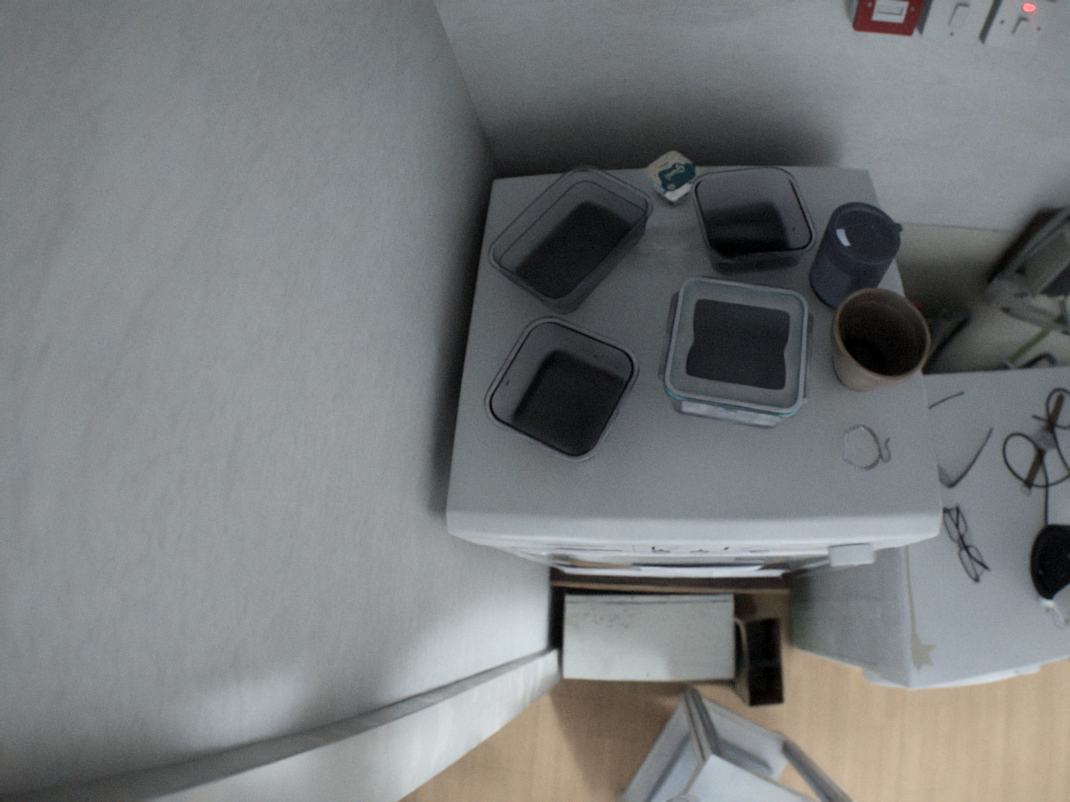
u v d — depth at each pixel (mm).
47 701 179
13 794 147
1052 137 646
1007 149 699
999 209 831
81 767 188
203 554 306
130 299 252
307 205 417
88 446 226
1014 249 895
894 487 550
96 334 231
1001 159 723
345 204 474
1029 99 599
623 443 633
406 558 605
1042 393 799
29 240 186
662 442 625
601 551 739
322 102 421
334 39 424
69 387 214
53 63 181
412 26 572
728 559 741
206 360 315
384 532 556
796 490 574
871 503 550
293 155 391
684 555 719
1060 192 747
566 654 1329
